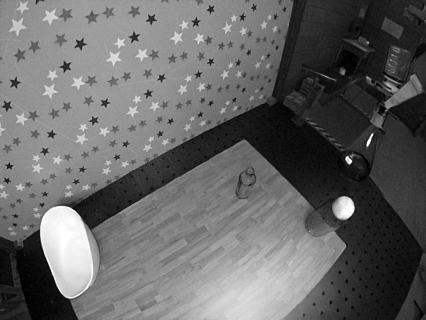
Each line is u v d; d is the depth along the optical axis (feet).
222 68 2.048
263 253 1.796
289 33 2.104
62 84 1.079
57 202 1.807
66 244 1.697
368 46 7.452
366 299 1.336
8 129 0.914
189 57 1.680
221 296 1.551
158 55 1.469
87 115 1.436
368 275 1.506
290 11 1.825
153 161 2.466
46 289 1.368
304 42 5.491
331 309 1.361
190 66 1.774
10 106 0.832
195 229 1.954
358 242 1.769
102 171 2.029
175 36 1.413
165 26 1.282
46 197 1.637
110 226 1.933
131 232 1.909
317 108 7.812
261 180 2.301
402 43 5.369
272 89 3.035
